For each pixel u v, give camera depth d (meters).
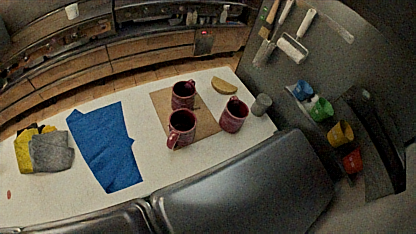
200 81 0.740
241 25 1.983
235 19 2.120
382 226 0.104
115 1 1.356
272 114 0.732
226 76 0.797
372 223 0.136
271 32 0.563
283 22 0.489
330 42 0.357
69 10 0.972
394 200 0.119
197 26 1.705
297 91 0.474
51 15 1.003
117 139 0.503
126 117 0.562
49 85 1.144
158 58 1.817
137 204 0.319
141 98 0.625
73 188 0.366
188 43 1.841
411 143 0.161
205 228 0.252
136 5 1.277
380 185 0.174
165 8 1.473
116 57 1.487
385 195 0.157
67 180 0.373
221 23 1.890
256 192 0.308
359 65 0.292
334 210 0.307
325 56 0.395
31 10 0.805
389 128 0.175
